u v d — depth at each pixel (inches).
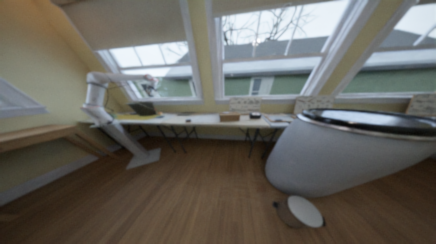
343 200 28.95
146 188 34.13
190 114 50.16
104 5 30.37
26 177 33.60
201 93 47.29
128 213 27.05
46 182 37.01
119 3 29.68
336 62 33.31
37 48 34.08
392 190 31.45
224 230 23.25
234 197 30.51
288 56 35.69
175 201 29.78
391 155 11.93
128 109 61.64
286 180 25.51
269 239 21.66
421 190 31.24
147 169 42.78
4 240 22.49
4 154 30.13
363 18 26.43
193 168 42.71
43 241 22.19
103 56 41.93
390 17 26.03
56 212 27.69
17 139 25.72
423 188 31.84
